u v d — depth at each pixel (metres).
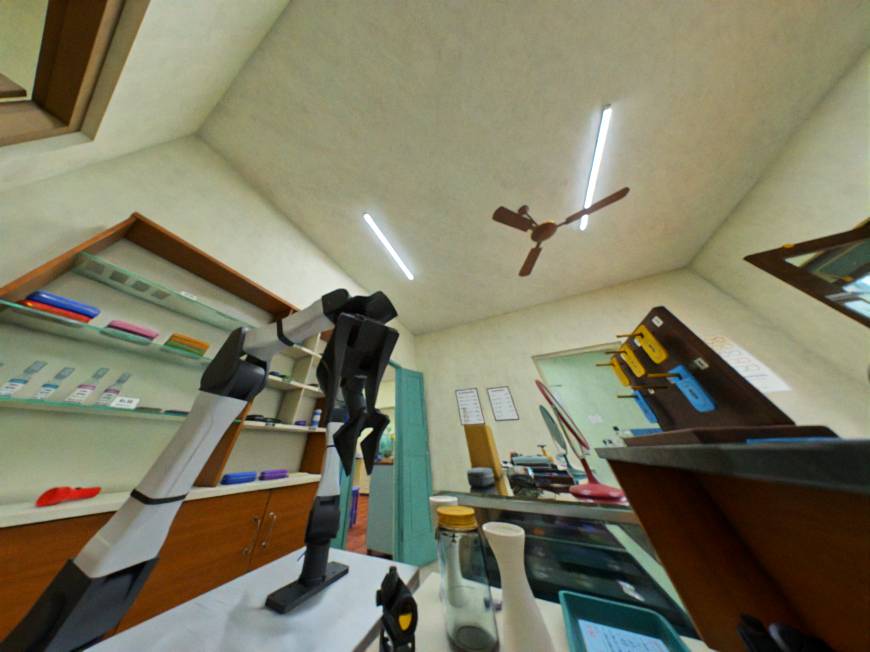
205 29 0.863
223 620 0.367
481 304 3.425
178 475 0.283
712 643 0.287
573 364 4.855
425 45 1.229
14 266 0.770
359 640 0.327
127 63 0.740
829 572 0.221
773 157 1.708
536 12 1.137
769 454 0.115
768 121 1.520
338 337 0.261
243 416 1.072
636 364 0.357
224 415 0.337
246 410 1.091
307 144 1.625
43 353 0.762
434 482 2.765
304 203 2.013
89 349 0.851
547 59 1.275
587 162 1.734
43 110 0.787
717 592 0.304
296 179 1.835
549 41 1.219
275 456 1.327
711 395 0.260
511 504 0.500
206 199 1.471
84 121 0.863
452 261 2.640
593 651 0.273
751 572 0.300
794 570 0.256
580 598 0.341
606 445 3.708
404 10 1.131
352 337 0.305
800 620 0.270
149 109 1.007
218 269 1.222
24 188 0.841
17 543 0.522
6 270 0.755
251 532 0.917
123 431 0.859
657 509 0.366
